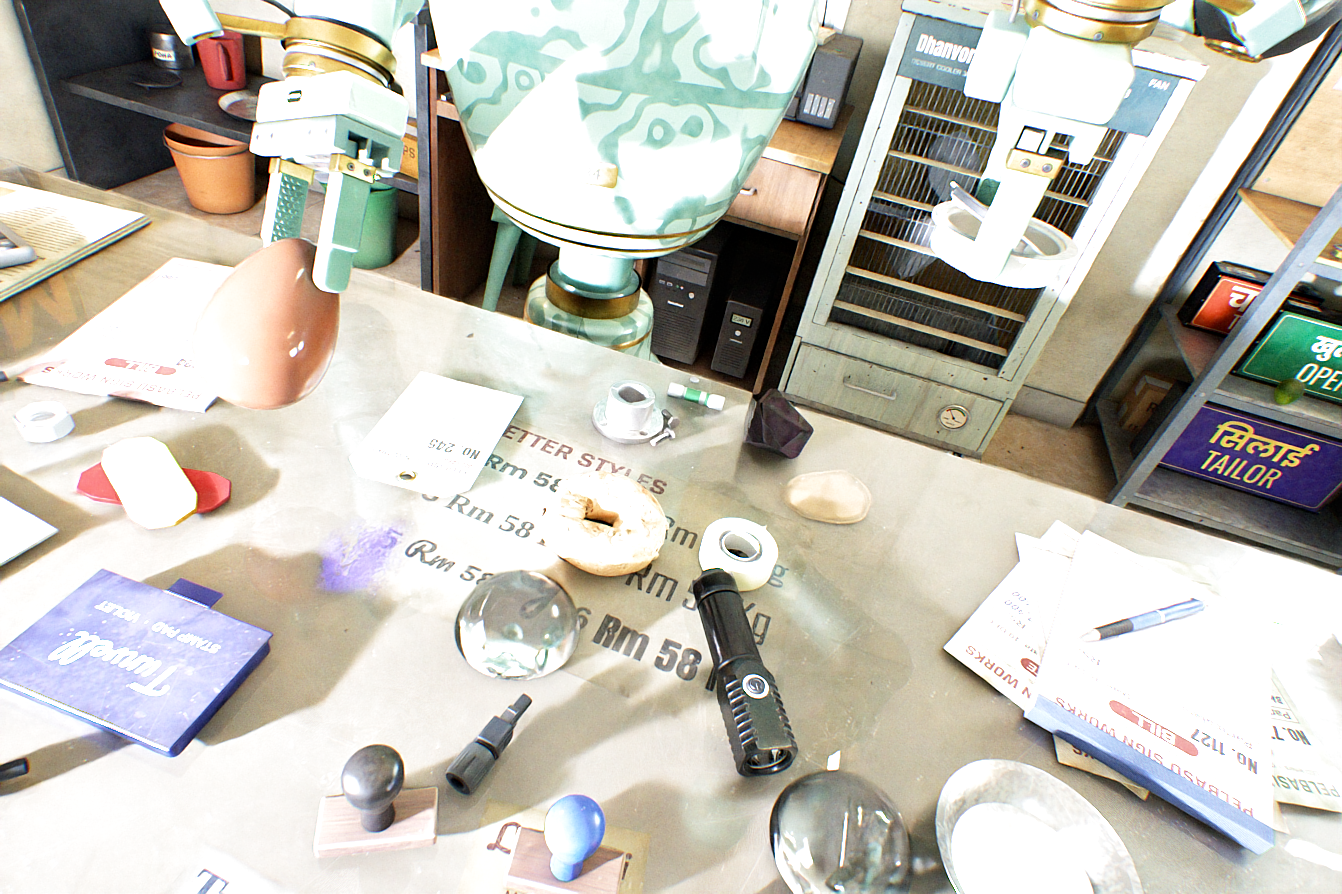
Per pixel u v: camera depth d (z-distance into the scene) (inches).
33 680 15.80
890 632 21.61
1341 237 69.61
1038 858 16.93
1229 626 23.01
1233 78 71.77
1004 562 24.69
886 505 25.92
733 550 23.07
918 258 77.10
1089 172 64.43
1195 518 80.50
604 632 19.99
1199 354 77.58
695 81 29.00
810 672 20.10
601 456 25.42
